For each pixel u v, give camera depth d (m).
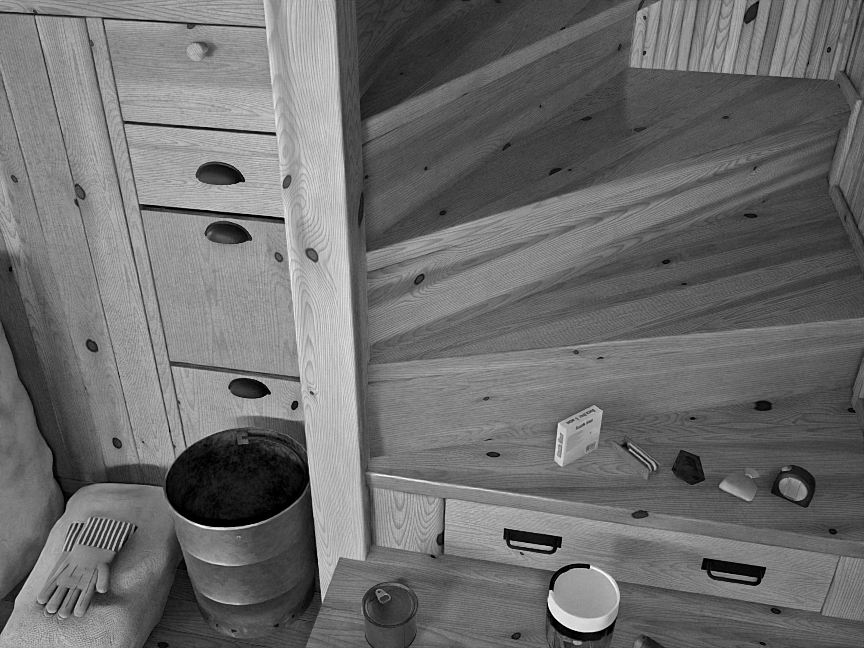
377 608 1.685
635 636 1.725
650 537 1.748
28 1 1.634
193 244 1.856
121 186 1.813
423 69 1.759
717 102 2.284
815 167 2.390
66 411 2.206
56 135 1.778
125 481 2.304
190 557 1.881
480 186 1.841
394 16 1.794
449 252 1.714
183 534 1.842
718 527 1.673
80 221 1.881
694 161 1.986
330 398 1.658
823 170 2.423
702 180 2.106
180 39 1.615
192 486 2.015
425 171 1.736
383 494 1.831
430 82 1.691
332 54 1.298
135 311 1.986
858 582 1.704
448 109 1.740
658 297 1.911
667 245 2.111
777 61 2.454
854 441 1.865
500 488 1.742
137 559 1.956
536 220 1.800
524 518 1.788
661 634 1.729
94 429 2.221
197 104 1.679
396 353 1.731
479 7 2.181
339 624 1.746
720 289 1.941
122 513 2.064
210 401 2.090
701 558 1.751
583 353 1.770
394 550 1.907
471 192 1.816
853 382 2.017
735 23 2.423
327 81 1.322
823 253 2.081
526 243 1.835
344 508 1.811
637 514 1.696
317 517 1.841
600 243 1.982
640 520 1.702
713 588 1.789
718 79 2.443
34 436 2.055
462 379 1.759
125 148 1.762
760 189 2.276
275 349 1.965
